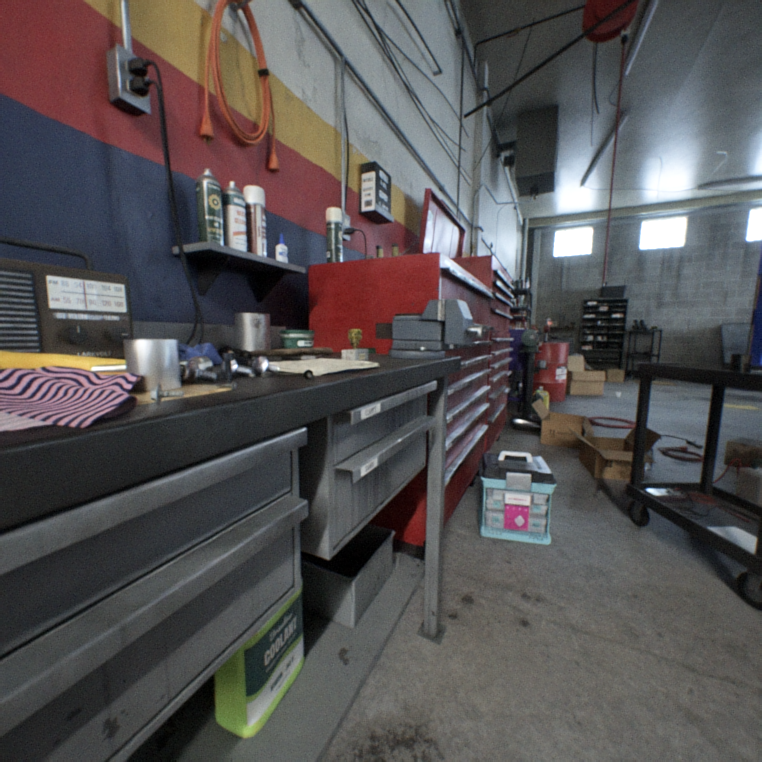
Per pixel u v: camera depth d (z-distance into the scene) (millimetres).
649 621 1219
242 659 635
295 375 530
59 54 751
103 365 386
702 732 877
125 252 888
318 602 947
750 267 7697
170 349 362
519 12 3318
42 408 254
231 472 323
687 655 1090
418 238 2672
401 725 887
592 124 5051
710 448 1797
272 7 1262
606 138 5403
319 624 921
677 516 1540
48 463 204
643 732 876
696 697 962
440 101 2918
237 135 1118
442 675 1019
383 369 636
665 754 830
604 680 1008
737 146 5597
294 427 400
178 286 1017
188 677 331
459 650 1100
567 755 826
